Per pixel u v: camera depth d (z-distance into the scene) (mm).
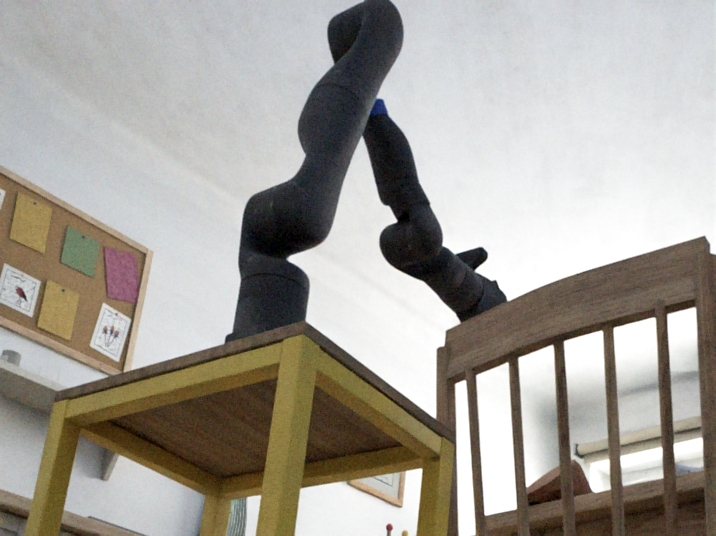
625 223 3513
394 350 4166
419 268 1654
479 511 1233
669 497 1058
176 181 3445
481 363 1258
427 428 1207
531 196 3422
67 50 2981
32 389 2805
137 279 3257
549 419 4941
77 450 3022
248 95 3089
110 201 3243
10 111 3027
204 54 2945
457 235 3674
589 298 1157
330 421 1224
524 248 3711
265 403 1192
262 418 1235
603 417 4853
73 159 3164
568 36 2754
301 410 1005
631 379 4600
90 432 1260
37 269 3001
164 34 2886
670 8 2635
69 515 2332
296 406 999
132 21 2851
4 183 2964
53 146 3118
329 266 3910
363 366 1104
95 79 3085
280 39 2862
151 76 3051
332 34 1531
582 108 3007
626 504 1427
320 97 1399
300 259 3830
